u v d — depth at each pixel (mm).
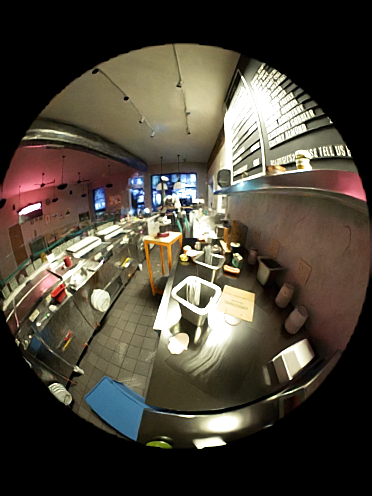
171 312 508
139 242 2463
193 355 314
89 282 1024
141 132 2153
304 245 382
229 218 1798
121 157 2796
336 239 158
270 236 731
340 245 134
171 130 2259
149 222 3078
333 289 149
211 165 4072
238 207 1391
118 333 1086
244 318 436
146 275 2291
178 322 456
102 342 903
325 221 222
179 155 4263
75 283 744
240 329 390
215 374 234
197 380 222
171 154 4144
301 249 406
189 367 270
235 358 276
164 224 1384
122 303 1566
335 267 158
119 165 4484
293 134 243
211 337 379
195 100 1082
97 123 1144
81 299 858
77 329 681
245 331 375
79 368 444
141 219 3079
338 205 122
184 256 998
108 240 1643
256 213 938
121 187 5993
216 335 385
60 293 544
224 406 111
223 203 1863
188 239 1460
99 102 584
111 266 1485
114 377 555
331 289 162
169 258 1356
